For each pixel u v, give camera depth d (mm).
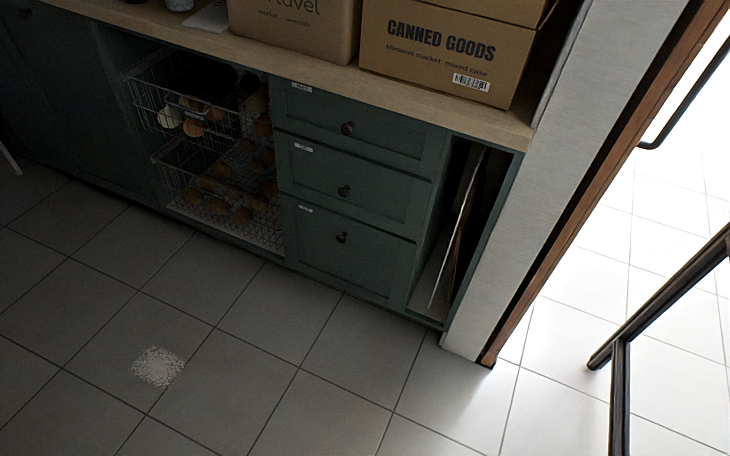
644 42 693
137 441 1284
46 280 1619
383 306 1647
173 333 1515
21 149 1879
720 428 1431
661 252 1925
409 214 1169
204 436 1305
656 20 669
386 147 1060
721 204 2165
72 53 1314
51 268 1654
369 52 931
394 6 844
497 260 1148
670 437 1399
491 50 824
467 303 1321
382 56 924
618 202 2124
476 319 1355
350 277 1502
